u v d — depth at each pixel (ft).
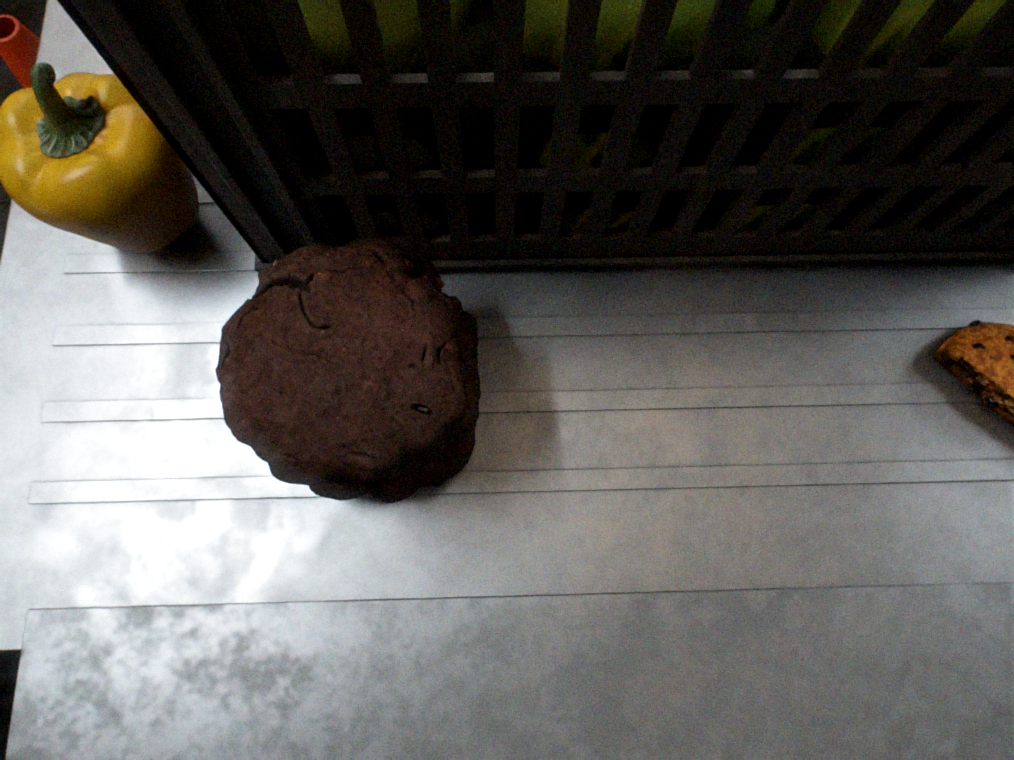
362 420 0.936
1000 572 1.250
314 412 0.935
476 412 1.053
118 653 1.177
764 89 0.874
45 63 1.047
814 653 1.194
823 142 1.081
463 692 1.169
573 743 1.152
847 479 1.286
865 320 1.368
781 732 1.161
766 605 1.213
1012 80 0.869
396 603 1.204
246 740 1.145
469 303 1.369
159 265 1.376
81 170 1.084
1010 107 1.019
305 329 0.959
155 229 1.235
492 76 0.849
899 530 1.267
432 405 0.954
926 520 1.272
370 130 1.031
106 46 0.774
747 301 1.379
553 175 1.056
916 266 1.405
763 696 1.175
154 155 1.141
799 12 0.751
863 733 1.162
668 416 1.316
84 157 1.093
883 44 0.873
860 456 1.301
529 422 1.308
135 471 1.273
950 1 0.742
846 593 1.220
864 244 1.320
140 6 0.720
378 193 1.094
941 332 1.368
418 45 0.865
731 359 1.347
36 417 1.296
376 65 0.814
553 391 1.321
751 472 1.286
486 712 1.162
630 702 1.169
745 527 1.264
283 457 0.933
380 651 1.184
